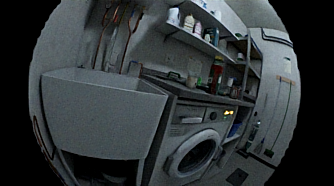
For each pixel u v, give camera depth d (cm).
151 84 70.3
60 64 41.6
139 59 93.4
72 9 28.7
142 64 91.9
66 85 25.9
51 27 17.3
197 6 79.9
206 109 59.4
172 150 56.3
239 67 146.3
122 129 38.9
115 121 36.9
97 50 72.8
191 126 57.8
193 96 46.2
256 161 107.3
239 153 139.2
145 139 44.7
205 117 60.4
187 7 86.7
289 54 70.0
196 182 83.1
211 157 72.9
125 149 42.0
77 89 28.2
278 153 67.8
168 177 63.0
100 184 54.3
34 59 11.5
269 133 108.4
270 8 47.9
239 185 65.3
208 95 50.4
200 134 59.2
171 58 104.9
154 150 53.7
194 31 94.5
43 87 20.4
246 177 76.2
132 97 37.3
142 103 39.5
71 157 55.9
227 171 98.4
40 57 17.2
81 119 31.0
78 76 63.5
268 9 57.8
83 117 31.2
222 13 124.3
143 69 95.2
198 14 93.9
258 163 99.5
